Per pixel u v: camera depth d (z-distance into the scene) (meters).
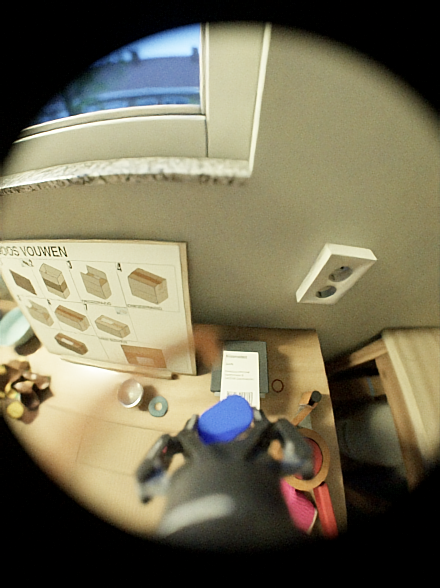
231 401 0.188
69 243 0.213
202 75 0.135
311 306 0.372
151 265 0.235
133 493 0.217
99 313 0.279
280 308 0.382
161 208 0.191
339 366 0.717
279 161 0.147
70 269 0.234
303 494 0.234
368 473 0.715
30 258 0.221
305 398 0.333
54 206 0.177
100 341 0.317
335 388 0.812
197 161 0.172
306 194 0.173
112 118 0.161
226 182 0.156
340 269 0.259
